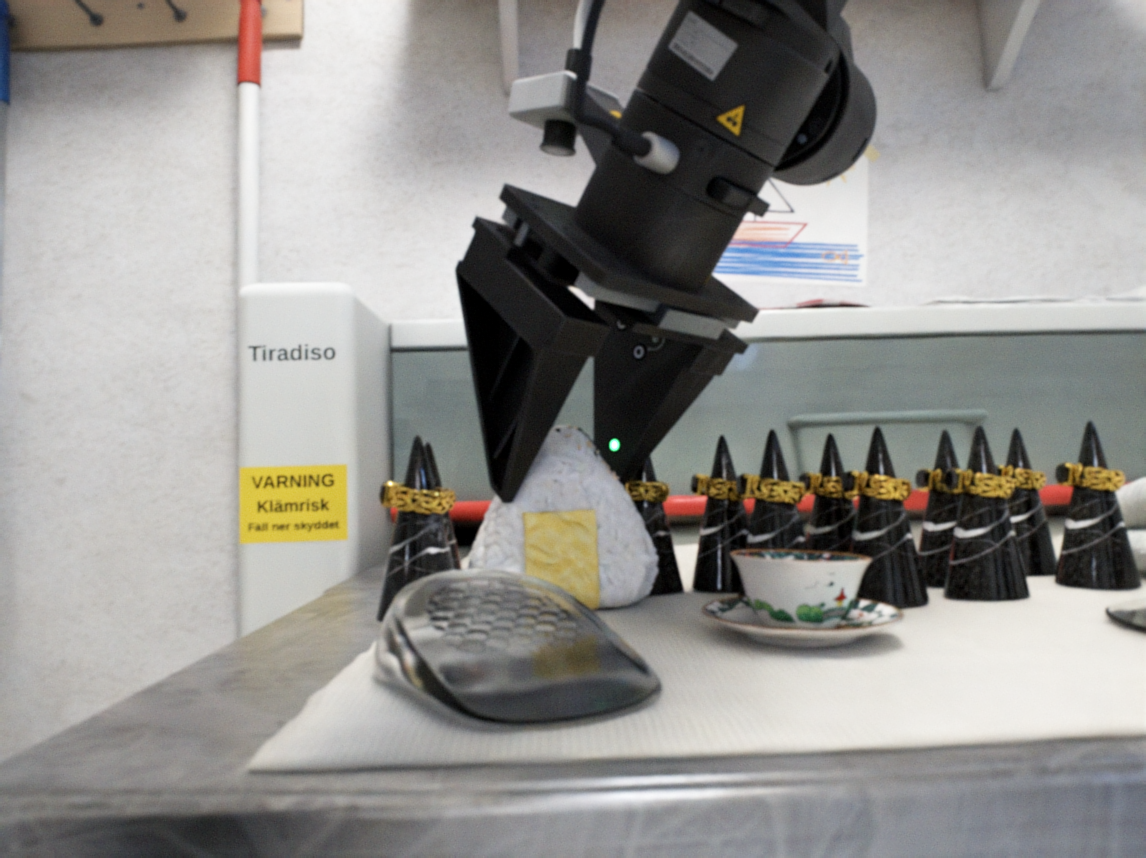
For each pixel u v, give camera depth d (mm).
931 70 1022
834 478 395
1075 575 366
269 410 547
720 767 169
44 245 996
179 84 1010
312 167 1005
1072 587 366
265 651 299
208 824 155
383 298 997
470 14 1019
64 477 979
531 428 321
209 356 990
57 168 1002
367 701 222
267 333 550
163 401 986
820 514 399
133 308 992
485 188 1006
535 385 307
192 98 1009
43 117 1005
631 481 396
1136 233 1013
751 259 1004
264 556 541
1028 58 1025
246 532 542
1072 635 272
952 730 180
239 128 948
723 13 278
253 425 547
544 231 305
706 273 326
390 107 1011
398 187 1005
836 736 182
